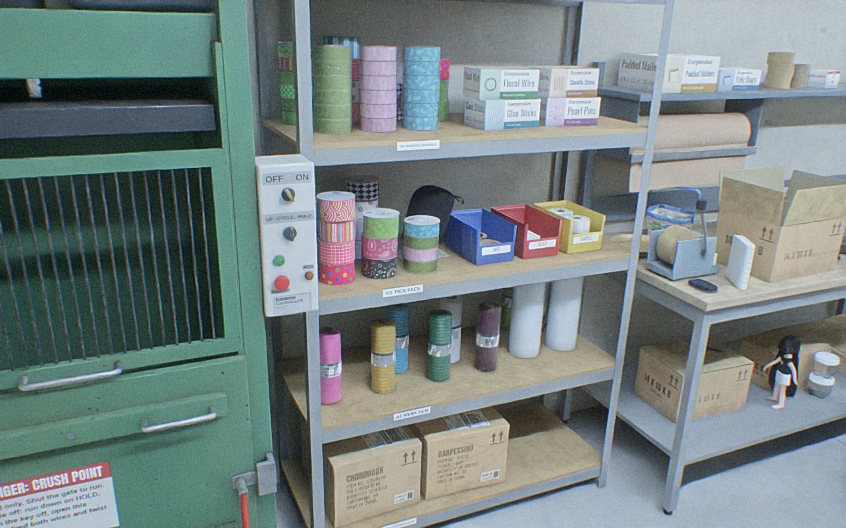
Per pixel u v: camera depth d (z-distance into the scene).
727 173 2.606
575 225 2.400
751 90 2.729
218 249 1.685
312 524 2.258
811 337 3.353
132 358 1.688
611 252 2.425
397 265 2.242
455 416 2.558
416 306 2.743
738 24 2.935
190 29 1.543
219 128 1.616
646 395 2.942
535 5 2.519
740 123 2.806
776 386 2.948
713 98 2.595
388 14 2.310
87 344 2.169
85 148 1.982
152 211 2.115
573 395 3.272
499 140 2.052
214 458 1.843
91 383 1.646
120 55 1.503
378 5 2.286
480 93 2.106
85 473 1.709
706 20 2.858
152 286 2.191
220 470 1.862
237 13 1.530
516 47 2.544
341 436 2.174
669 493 2.589
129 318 2.195
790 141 3.302
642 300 3.249
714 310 2.347
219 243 1.681
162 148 2.067
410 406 2.260
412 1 2.328
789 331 3.230
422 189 2.306
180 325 2.271
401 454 2.369
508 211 2.504
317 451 2.152
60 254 2.049
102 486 1.739
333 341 2.182
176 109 1.570
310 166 1.694
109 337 1.658
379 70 1.969
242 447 1.866
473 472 2.530
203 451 1.822
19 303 2.048
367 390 2.350
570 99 2.227
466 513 2.513
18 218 1.972
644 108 2.879
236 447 1.859
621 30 2.705
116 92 1.789
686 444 2.515
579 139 2.168
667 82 2.502
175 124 1.580
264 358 1.838
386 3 2.295
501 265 2.267
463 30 2.437
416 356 2.594
